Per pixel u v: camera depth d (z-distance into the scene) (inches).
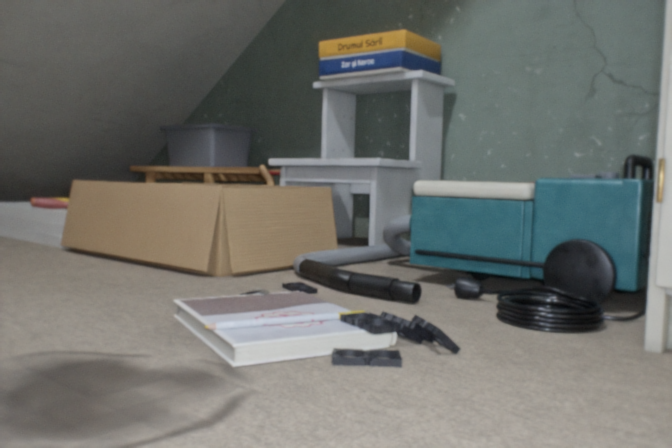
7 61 77.12
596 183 37.35
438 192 44.32
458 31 72.40
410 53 67.43
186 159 87.17
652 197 37.85
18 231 67.98
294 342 25.44
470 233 42.78
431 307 36.87
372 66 68.47
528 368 25.08
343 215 79.52
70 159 101.26
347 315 28.29
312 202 53.35
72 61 81.99
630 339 30.36
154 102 97.63
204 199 46.49
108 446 16.85
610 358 26.88
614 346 28.93
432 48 71.18
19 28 73.45
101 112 94.05
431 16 74.61
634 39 60.36
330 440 17.62
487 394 21.84
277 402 20.51
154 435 17.65
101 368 23.53
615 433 18.68
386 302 38.03
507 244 41.08
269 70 92.51
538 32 66.37
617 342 29.70
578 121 64.06
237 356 24.28
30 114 87.51
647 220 37.22
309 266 45.10
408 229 51.43
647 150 60.00
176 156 88.55
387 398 21.17
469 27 71.48
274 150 92.49
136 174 114.50
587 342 29.54
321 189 54.50
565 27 64.53
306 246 52.06
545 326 31.32
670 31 27.11
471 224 42.70
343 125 78.29
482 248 42.25
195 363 24.56
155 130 104.59
